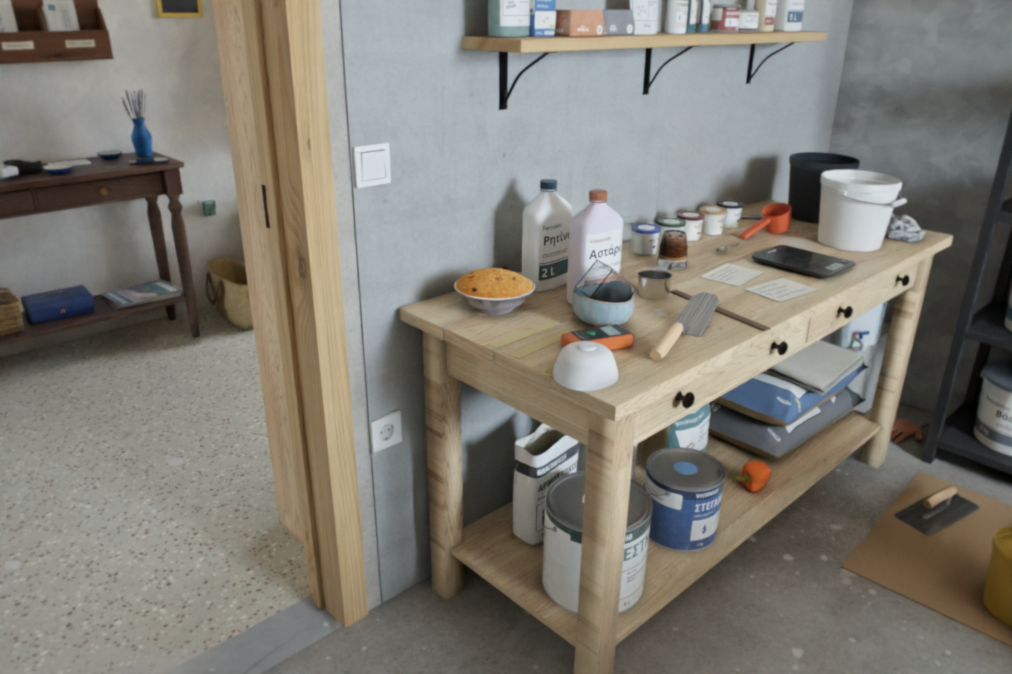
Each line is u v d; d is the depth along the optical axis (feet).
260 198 5.918
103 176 9.937
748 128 8.265
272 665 5.891
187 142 11.799
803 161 7.770
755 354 5.649
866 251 7.062
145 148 10.850
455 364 5.634
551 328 5.302
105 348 11.207
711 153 7.914
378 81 4.989
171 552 7.083
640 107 6.904
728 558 7.101
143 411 9.506
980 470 8.489
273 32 4.583
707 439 8.033
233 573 6.836
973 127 8.490
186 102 11.611
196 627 6.237
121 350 11.150
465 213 5.845
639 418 4.785
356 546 6.067
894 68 8.920
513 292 5.371
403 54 5.057
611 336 4.944
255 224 6.105
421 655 6.004
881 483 8.242
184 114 11.643
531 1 5.281
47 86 10.297
